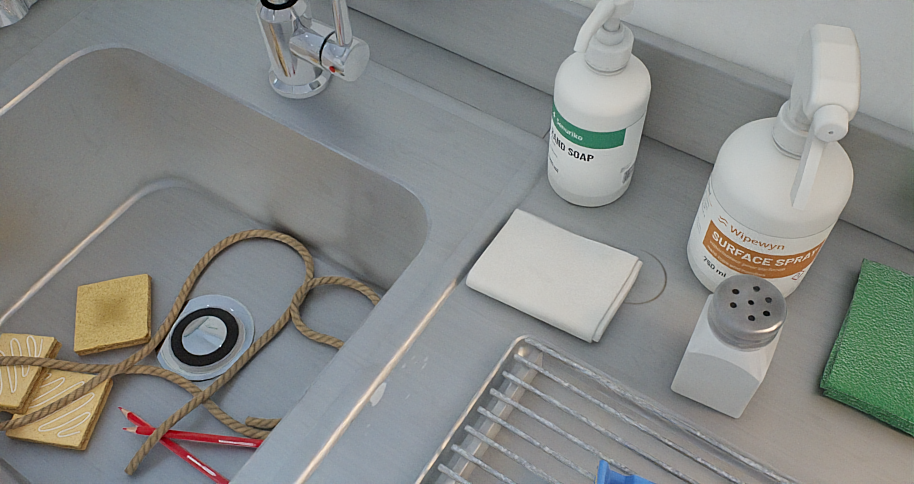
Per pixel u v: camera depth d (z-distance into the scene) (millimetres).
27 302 784
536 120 668
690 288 573
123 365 724
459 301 572
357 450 513
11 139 709
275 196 774
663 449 504
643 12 598
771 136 487
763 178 481
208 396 709
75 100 748
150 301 777
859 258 582
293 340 752
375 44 726
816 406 520
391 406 529
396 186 640
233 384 728
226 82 701
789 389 527
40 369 713
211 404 710
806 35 449
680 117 618
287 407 714
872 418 514
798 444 506
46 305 782
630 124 547
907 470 494
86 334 746
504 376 508
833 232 596
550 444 508
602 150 561
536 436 511
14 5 436
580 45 477
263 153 729
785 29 542
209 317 765
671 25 592
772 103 561
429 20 703
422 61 712
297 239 811
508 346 551
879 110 545
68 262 809
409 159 646
